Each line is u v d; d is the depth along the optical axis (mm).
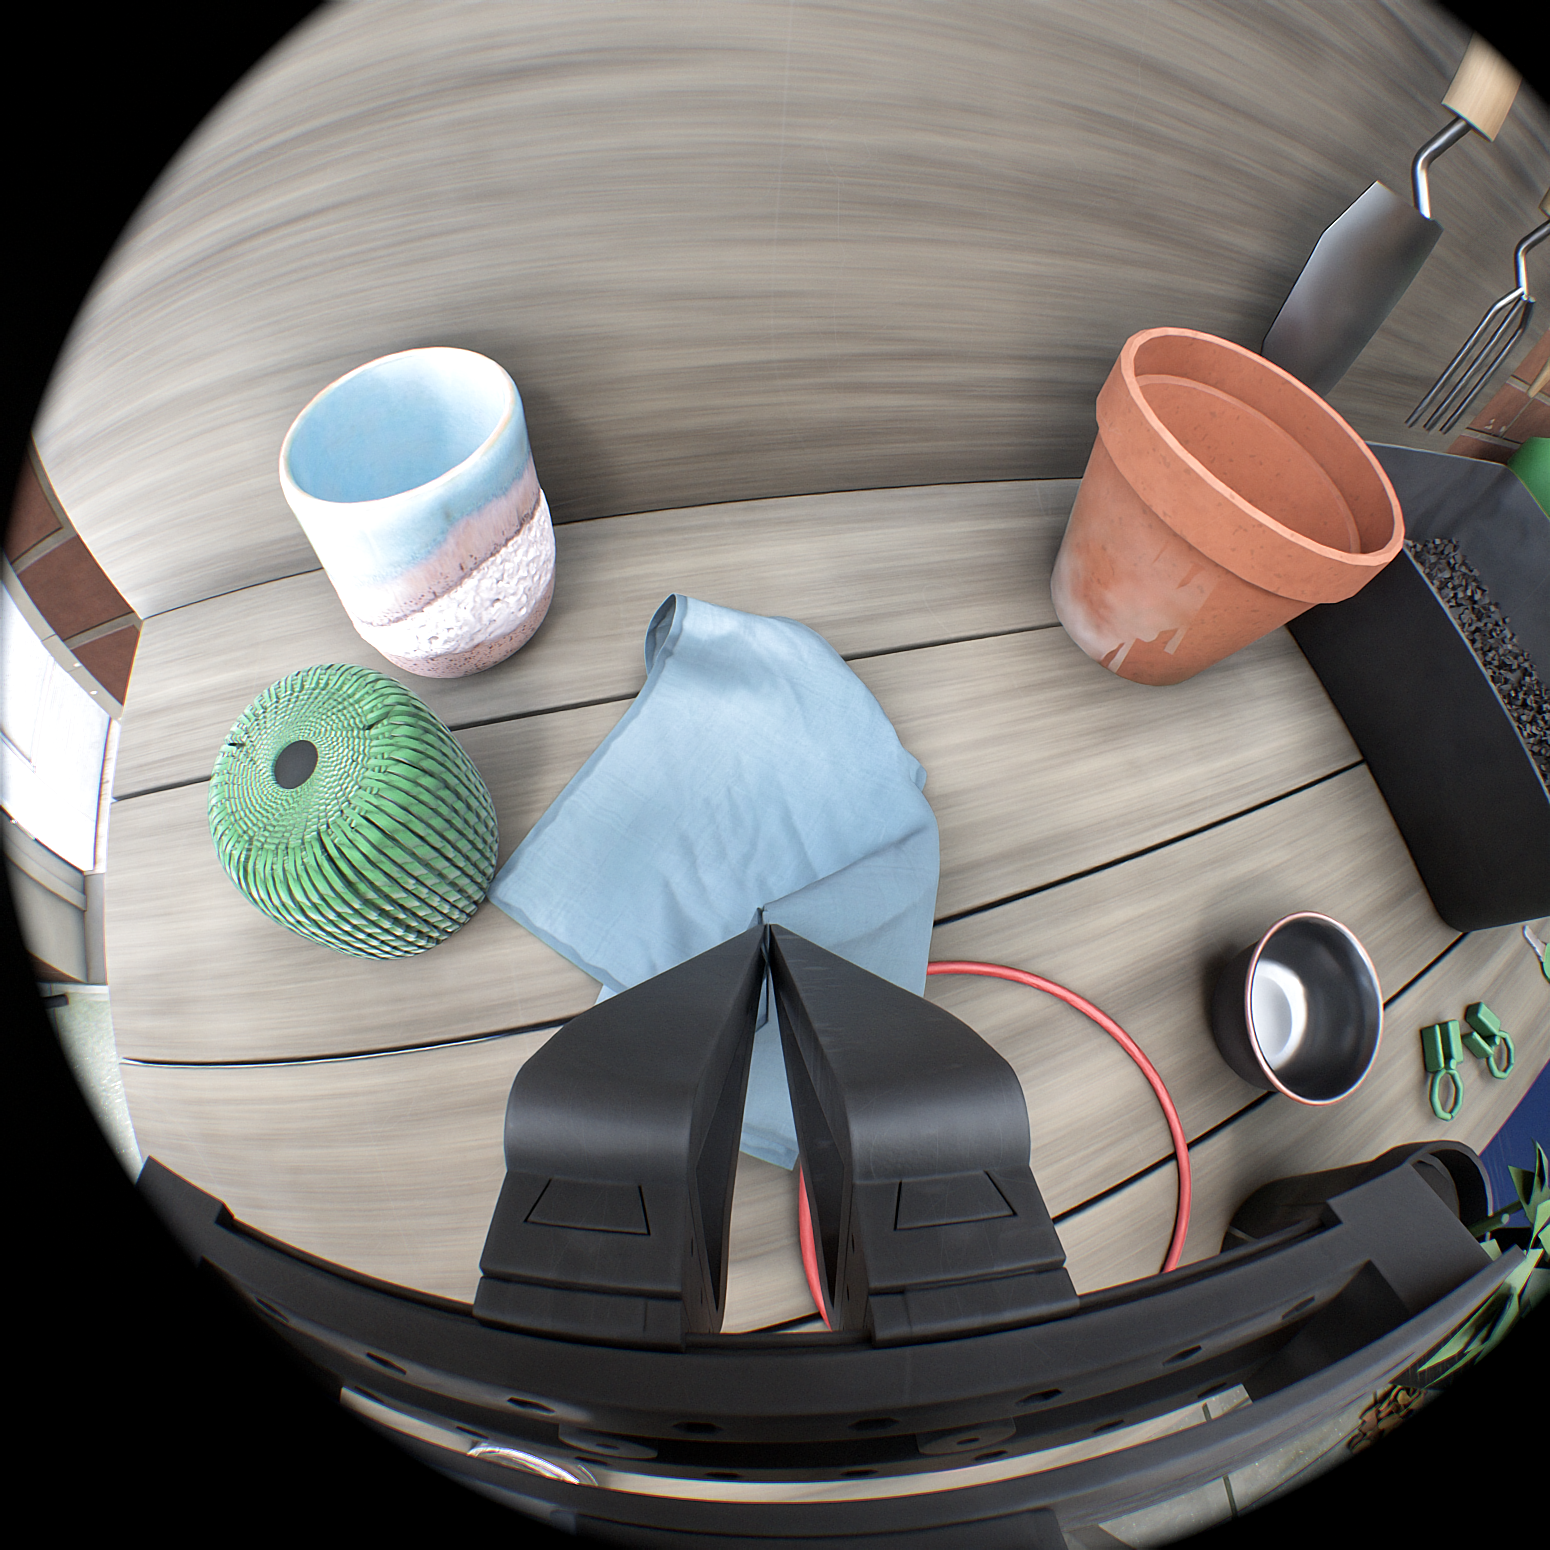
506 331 188
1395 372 342
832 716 238
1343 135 186
